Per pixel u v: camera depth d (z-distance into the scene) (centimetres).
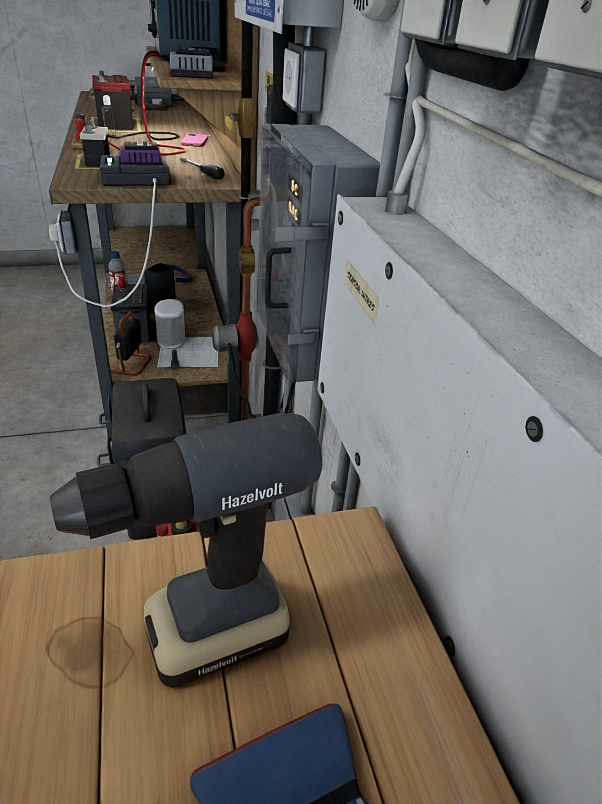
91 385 236.7
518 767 45.2
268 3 92.8
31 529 174.0
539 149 48.8
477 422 46.3
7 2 259.5
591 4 28.8
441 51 57.9
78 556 57.9
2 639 50.2
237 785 40.7
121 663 49.2
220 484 37.8
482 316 48.4
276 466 39.3
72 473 194.5
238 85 150.0
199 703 46.9
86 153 172.2
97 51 278.2
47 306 289.6
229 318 192.1
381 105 78.7
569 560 37.1
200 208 266.4
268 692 48.0
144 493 36.6
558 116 46.3
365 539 62.1
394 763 44.2
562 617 38.3
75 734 44.4
